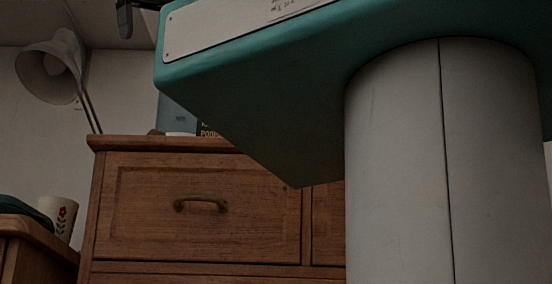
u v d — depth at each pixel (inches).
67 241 44.92
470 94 16.62
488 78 16.86
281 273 38.55
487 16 16.40
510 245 15.35
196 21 20.19
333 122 22.56
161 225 39.91
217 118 22.66
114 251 39.27
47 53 48.90
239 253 38.85
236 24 19.04
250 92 20.72
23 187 60.72
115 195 40.58
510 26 16.78
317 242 38.86
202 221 39.87
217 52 19.24
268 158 25.99
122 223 40.08
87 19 60.68
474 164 15.95
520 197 15.94
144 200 40.54
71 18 60.46
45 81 50.73
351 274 17.68
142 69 64.57
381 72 18.02
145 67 64.64
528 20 16.51
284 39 17.91
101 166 41.53
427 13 16.36
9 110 63.61
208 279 38.39
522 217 15.76
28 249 37.30
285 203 39.90
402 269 15.75
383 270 16.18
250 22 18.70
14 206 39.59
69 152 61.76
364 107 18.35
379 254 16.43
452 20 16.61
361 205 17.58
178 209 40.04
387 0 16.14
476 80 16.77
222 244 39.10
